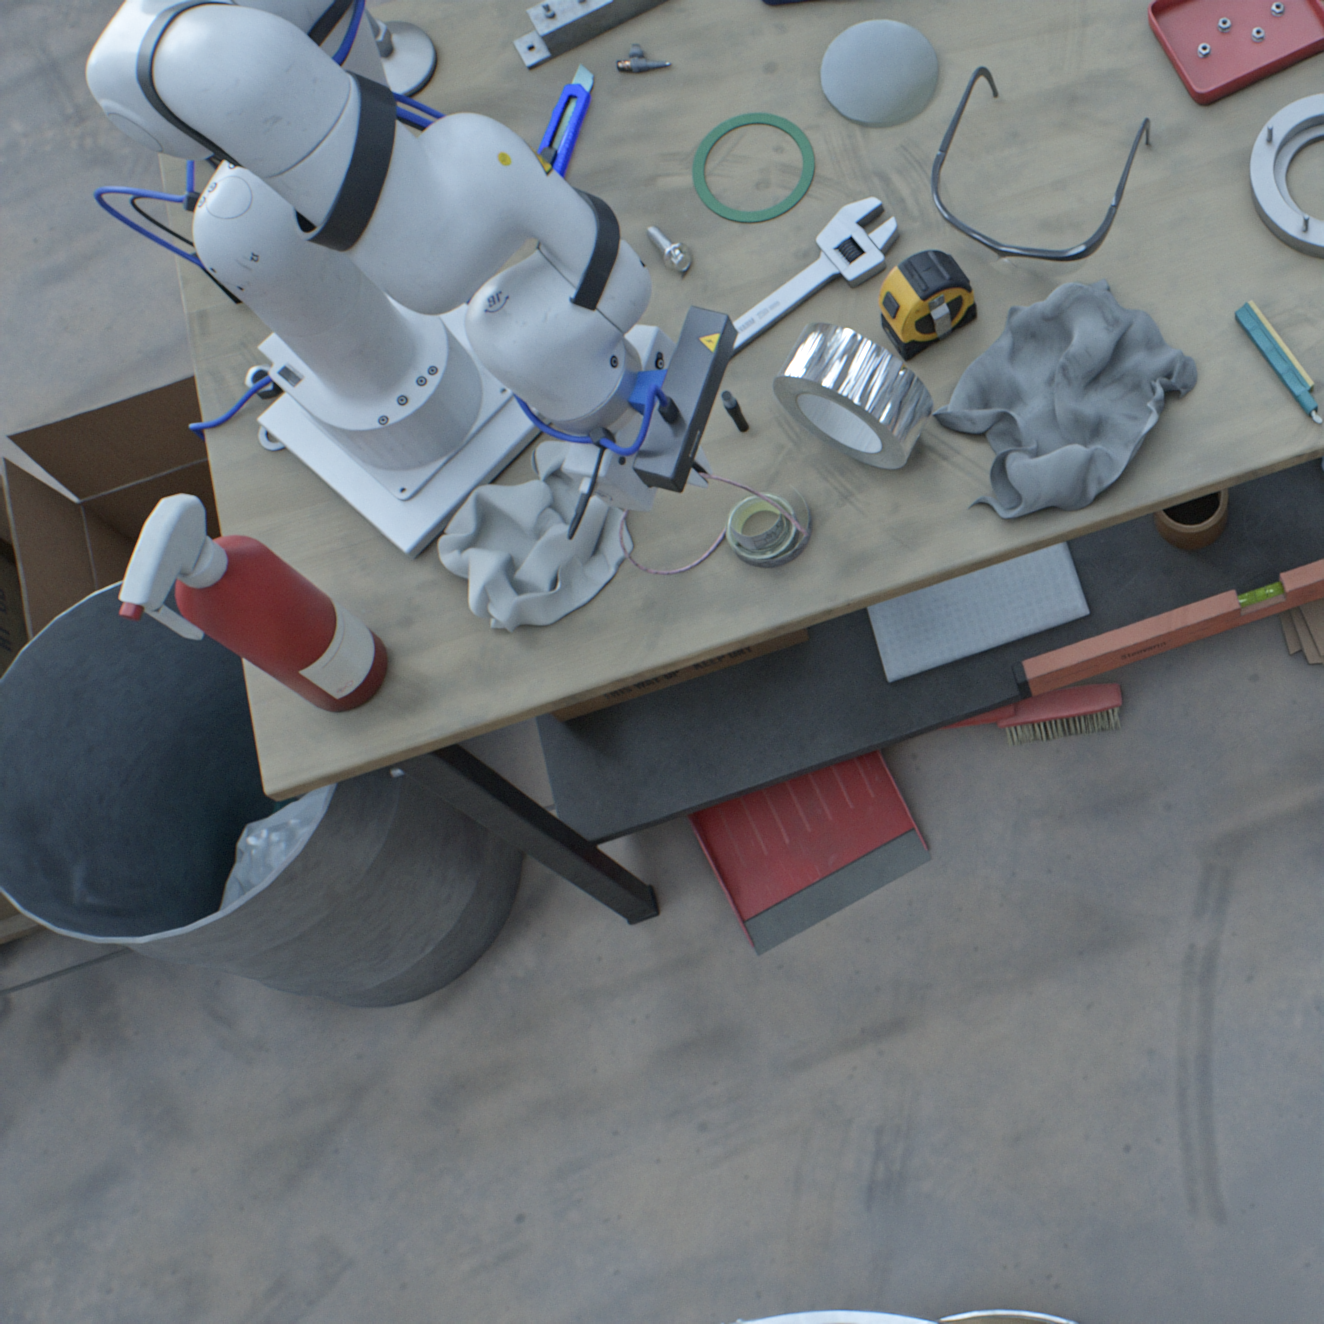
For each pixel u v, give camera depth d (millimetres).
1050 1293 1984
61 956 2079
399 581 1403
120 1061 2043
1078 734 2192
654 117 1545
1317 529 2046
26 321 2342
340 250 1027
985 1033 2074
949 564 1417
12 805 1685
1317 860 2148
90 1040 2049
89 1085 2033
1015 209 1523
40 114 2444
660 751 1945
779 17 1581
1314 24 1587
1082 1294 1984
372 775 1719
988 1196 2016
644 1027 2068
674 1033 2066
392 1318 1961
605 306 1127
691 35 1573
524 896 2113
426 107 1124
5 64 2468
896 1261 1991
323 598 1284
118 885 1814
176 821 1942
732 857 2130
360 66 1148
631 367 1184
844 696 1970
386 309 1308
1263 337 1475
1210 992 2095
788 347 1476
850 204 1502
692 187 1523
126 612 1115
